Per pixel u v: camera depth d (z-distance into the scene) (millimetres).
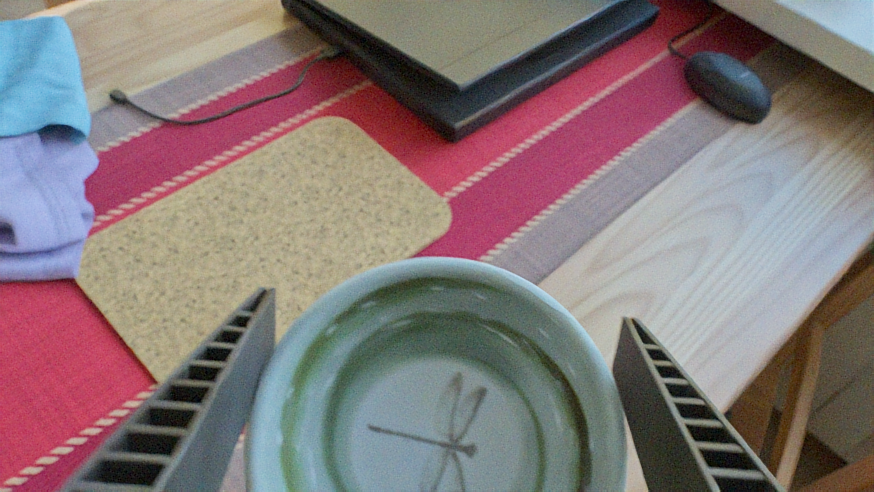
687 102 792
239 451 503
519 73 745
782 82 833
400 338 207
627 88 795
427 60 677
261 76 738
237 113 702
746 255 669
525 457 199
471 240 640
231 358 165
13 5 1917
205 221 615
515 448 200
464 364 207
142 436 138
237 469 495
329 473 196
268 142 684
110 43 744
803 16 780
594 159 721
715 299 633
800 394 824
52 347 534
